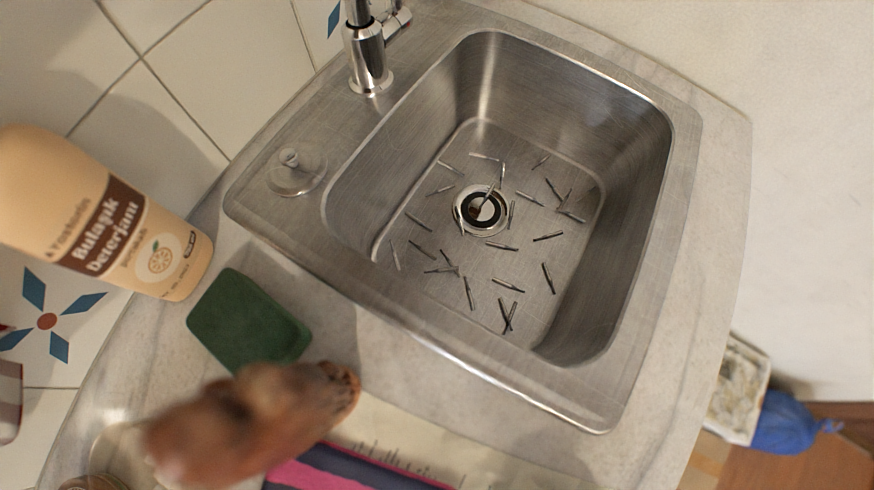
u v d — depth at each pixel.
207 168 0.298
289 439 0.125
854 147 0.300
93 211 0.156
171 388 0.249
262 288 0.285
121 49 0.163
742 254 0.309
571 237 0.498
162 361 0.257
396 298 0.284
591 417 0.251
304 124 0.344
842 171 0.338
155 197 0.255
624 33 0.415
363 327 0.277
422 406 0.257
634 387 0.263
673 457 0.241
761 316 0.745
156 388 0.248
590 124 0.463
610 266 0.366
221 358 0.232
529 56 0.422
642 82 0.385
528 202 0.515
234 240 0.300
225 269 0.256
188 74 0.225
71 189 0.138
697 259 0.305
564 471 0.240
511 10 0.430
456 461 0.242
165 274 0.236
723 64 0.359
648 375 0.266
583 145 0.504
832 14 0.212
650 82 0.392
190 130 0.257
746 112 0.391
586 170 0.539
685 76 0.412
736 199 0.334
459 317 0.280
